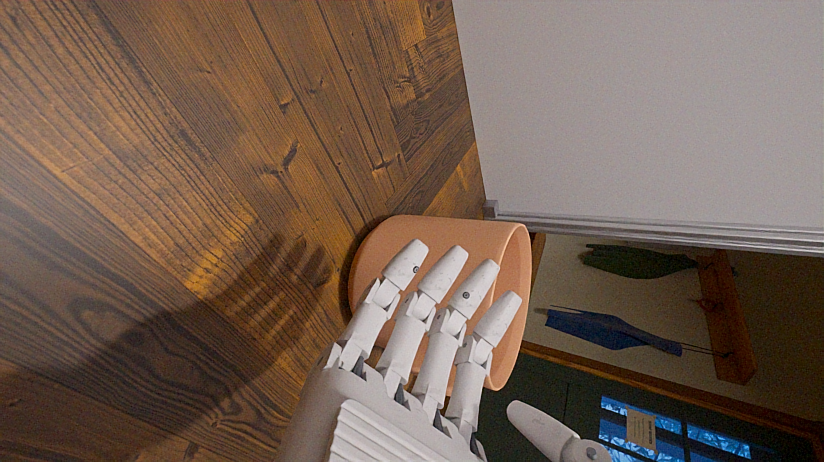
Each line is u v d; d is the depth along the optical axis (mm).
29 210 130
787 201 403
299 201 245
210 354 198
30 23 126
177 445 187
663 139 421
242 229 208
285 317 244
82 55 139
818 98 330
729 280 2119
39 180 132
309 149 248
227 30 189
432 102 410
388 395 111
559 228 572
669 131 411
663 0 335
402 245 264
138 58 155
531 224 588
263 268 224
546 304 2620
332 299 287
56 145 135
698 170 426
